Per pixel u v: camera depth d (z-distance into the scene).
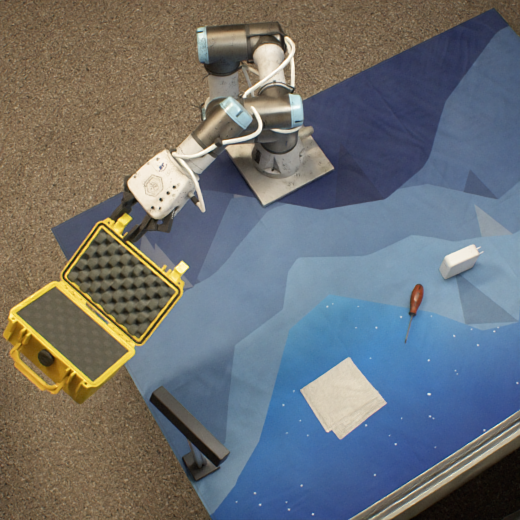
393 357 1.928
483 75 2.235
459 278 2.006
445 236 2.048
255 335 1.945
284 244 2.034
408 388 1.900
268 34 1.729
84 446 2.578
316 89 3.096
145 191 1.571
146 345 1.932
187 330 1.947
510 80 2.230
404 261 2.021
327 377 1.898
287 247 2.031
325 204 2.077
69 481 2.535
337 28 3.207
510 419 1.052
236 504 1.795
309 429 1.861
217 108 1.539
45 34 3.184
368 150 2.138
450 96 2.206
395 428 1.864
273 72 1.635
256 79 3.109
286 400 1.886
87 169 2.955
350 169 2.116
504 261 2.024
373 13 3.239
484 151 2.143
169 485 2.536
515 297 1.988
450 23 3.227
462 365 1.922
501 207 2.081
